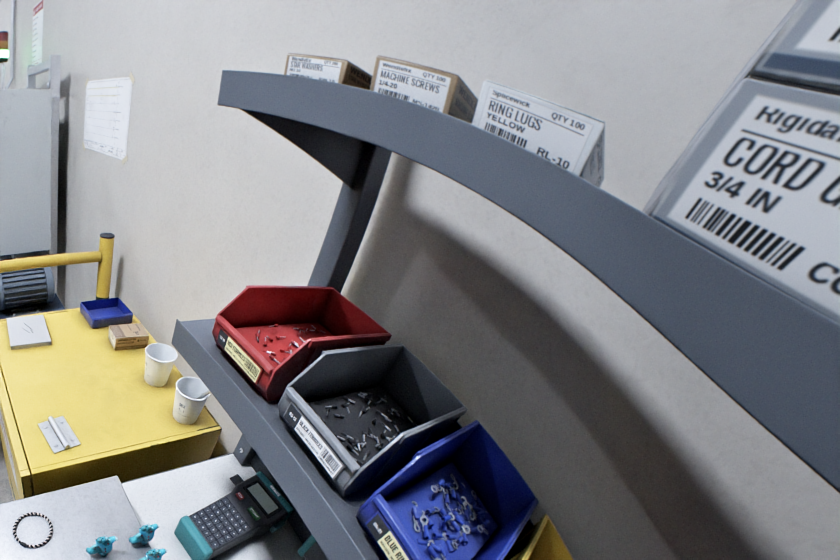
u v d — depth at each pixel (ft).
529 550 0.554
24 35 4.894
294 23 1.008
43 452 2.503
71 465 2.454
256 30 1.239
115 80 2.835
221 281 2.528
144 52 2.240
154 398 2.900
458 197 0.829
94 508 1.836
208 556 1.839
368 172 1.000
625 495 0.419
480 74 0.437
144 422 2.727
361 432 1.041
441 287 1.075
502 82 0.383
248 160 1.854
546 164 0.186
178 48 1.877
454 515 0.815
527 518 0.617
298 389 1.068
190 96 2.045
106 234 3.637
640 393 0.340
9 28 5.693
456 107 0.316
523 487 0.710
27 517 1.784
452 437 0.795
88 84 3.375
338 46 0.904
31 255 6.106
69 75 3.756
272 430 1.095
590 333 0.489
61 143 4.795
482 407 1.027
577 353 0.560
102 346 3.314
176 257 2.986
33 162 4.414
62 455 2.494
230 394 1.263
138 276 3.748
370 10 0.627
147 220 3.244
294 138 0.911
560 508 0.702
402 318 1.315
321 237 1.602
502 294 0.812
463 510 0.838
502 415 0.940
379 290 1.387
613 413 0.452
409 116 0.377
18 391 2.878
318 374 1.044
